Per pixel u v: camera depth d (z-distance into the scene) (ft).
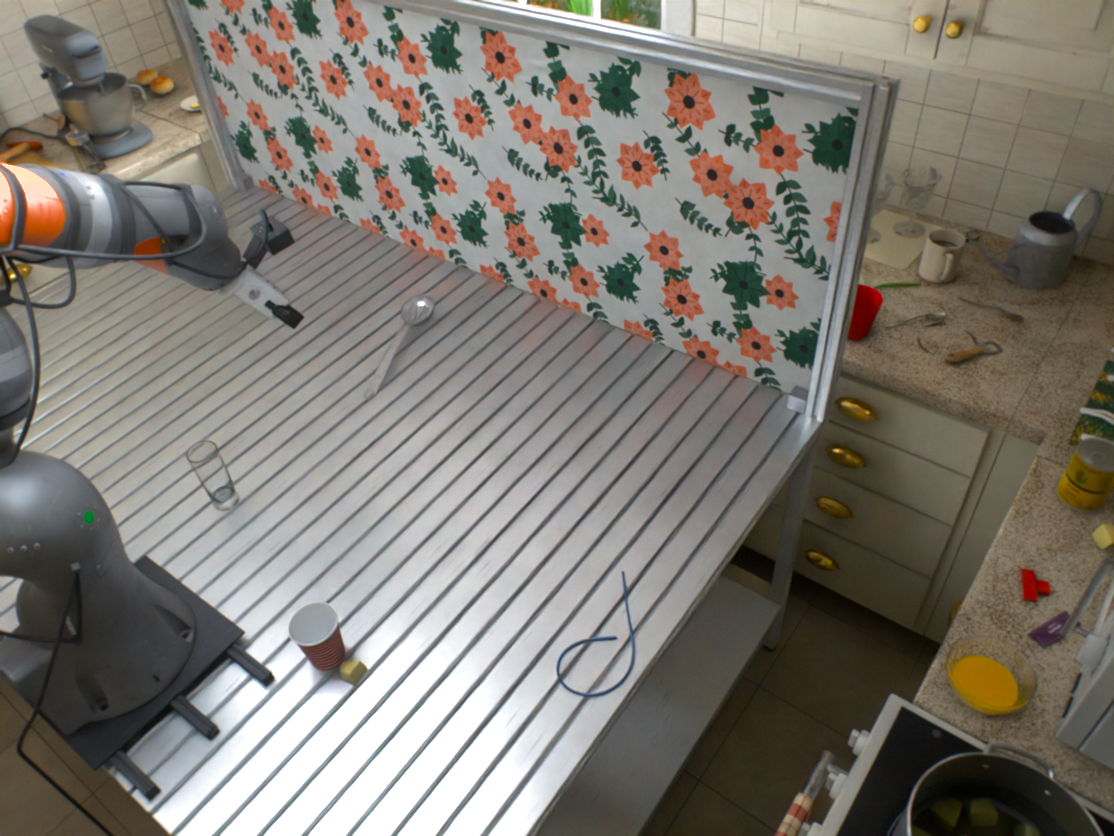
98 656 4.271
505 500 5.437
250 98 7.724
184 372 6.561
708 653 6.945
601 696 4.447
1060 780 3.894
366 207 7.651
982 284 6.510
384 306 7.037
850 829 3.781
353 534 5.322
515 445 5.776
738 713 7.356
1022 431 5.500
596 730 4.318
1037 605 4.534
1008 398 5.634
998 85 6.317
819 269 5.191
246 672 4.683
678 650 6.982
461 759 4.257
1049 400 5.596
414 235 7.468
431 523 5.343
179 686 4.552
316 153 7.618
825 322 5.234
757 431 5.720
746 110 4.852
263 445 5.936
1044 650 4.349
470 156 6.445
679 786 6.949
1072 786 3.871
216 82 7.899
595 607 4.831
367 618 4.879
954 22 5.172
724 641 7.013
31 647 4.199
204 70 7.837
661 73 5.039
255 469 5.777
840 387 6.252
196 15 7.465
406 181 7.086
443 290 7.101
